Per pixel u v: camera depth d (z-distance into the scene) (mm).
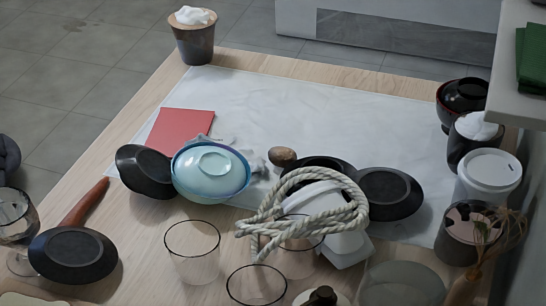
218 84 1285
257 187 1048
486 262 872
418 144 1094
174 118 1196
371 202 935
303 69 1303
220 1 2902
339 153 1096
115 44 2684
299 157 1097
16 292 876
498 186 834
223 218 1000
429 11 2272
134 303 879
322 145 1116
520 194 1022
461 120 974
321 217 838
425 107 1172
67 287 910
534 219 825
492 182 851
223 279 902
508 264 907
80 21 2859
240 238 964
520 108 560
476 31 2246
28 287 897
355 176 990
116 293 896
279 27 2603
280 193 994
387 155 1080
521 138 1220
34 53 2681
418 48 2404
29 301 862
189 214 1013
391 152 1084
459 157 965
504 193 842
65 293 901
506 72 605
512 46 640
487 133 935
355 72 1280
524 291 722
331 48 2532
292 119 1180
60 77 2524
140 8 2910
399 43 2423
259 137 1148
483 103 1020
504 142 1074
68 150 2171
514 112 557
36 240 922
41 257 888
